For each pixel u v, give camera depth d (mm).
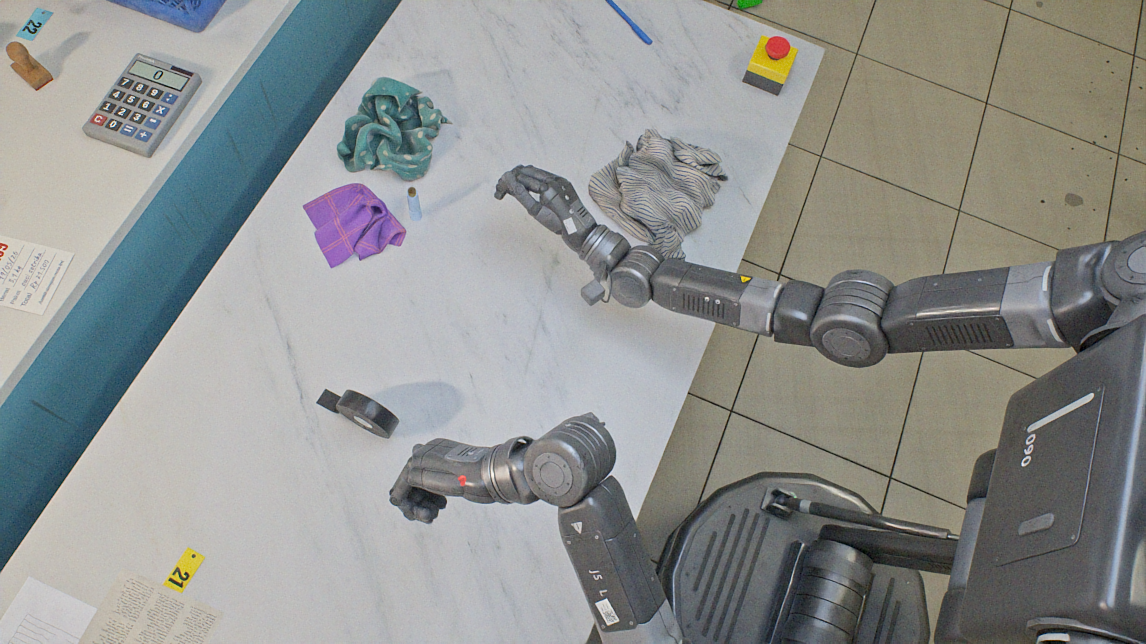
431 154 1382
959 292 961
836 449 2032
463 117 1422
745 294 1118
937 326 972
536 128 1424
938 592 1914
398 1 1748
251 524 1135
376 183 1359
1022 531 792
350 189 1348
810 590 1556
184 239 1344
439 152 1391
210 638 1075
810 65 1525
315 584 1111
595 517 782
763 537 1681
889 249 2266
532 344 1269
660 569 1737
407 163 1356
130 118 1223
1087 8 2684
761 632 1610
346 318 1263
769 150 1443
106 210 1186
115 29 1311
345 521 1146
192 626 1078
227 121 1328
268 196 1334
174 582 1097
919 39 2573
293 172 1355
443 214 1345
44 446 1209
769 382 2087
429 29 1491
